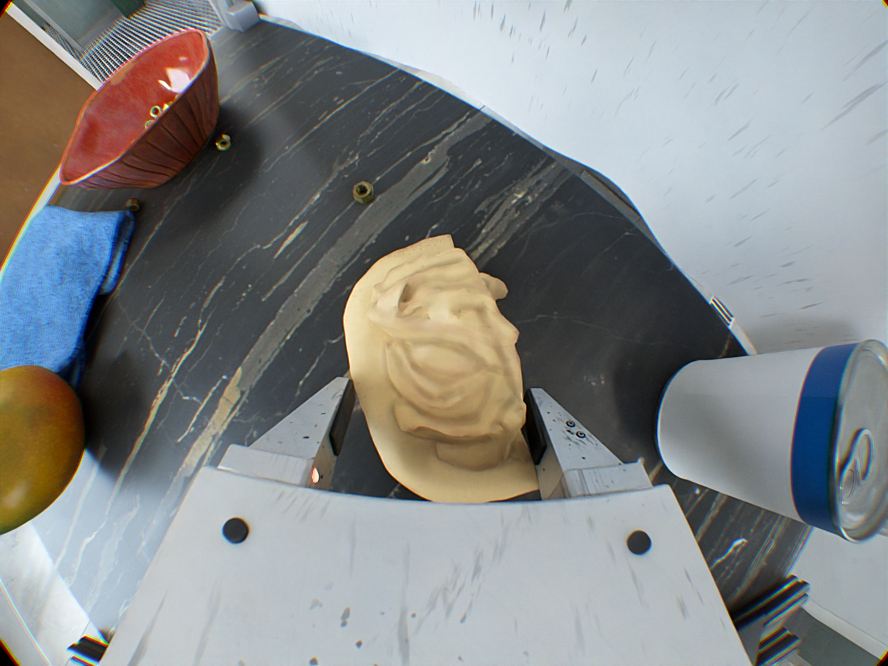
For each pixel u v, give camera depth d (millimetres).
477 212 177
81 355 158
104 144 151
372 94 192
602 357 165
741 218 110
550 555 54
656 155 138
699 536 146
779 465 69
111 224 160
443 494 125
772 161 79
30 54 154
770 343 149
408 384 125
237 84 199
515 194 179
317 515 58
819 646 488
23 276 130
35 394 105
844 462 50
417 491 128
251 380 161
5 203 221
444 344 118
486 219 176
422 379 122
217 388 160
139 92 159
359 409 160
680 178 133
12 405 90
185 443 154
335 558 51
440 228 175
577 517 62
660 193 153
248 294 169
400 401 127
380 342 134
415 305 113
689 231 147
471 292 111
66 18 1046
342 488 153
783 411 73
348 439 157
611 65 107
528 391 133
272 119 190
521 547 56
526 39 121
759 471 78
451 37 153
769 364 92
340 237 174
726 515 147
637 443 157
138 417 155
